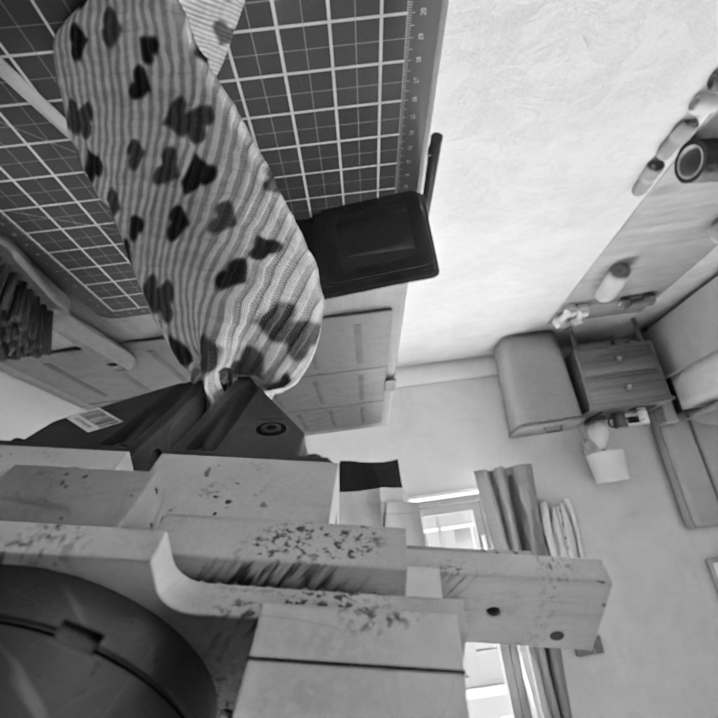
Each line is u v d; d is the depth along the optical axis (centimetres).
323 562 8.6
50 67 23.8
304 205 36.0
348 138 30.5
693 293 289.1
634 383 295.8
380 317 55.8
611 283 242.1
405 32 24.5
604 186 181.2
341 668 6.6
